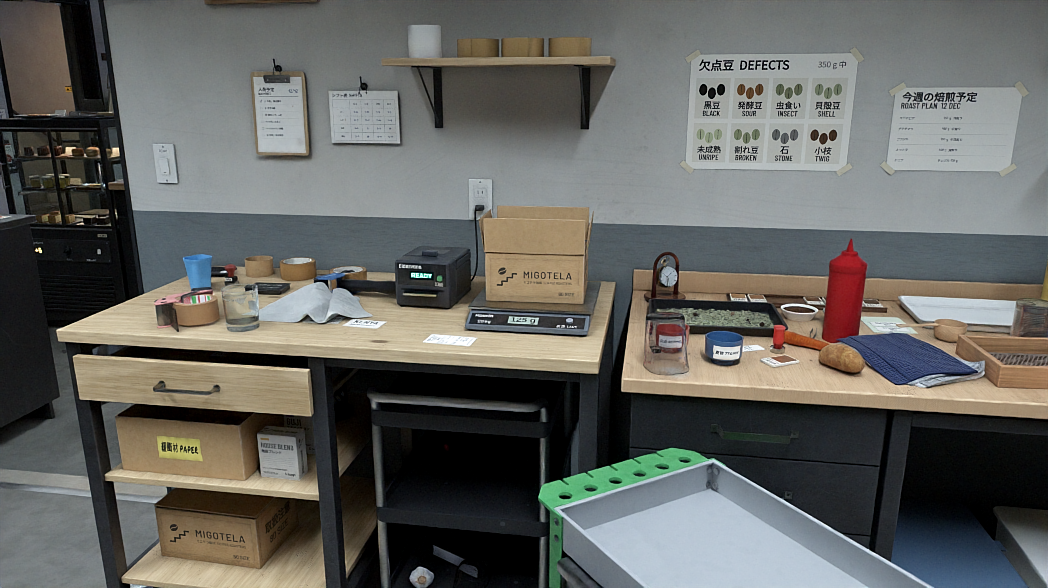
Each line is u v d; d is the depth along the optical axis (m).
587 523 1.286
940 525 1.894
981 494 2.243
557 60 1.892
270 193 2.375
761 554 1.219
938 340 1.801
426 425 1.822
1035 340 1.673
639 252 2.226
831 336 1.779
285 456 1.915
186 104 2.345
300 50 2.239
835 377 1.577
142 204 2.461
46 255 4.585
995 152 1.994
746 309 2.023
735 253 2.180
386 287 2.065
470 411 1.883
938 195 2.047
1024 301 1.725
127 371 1.826
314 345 1.721
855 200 2.087
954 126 1.995
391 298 2.088
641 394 1.594
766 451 1.580
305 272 2.277
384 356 1.698
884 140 2.034
